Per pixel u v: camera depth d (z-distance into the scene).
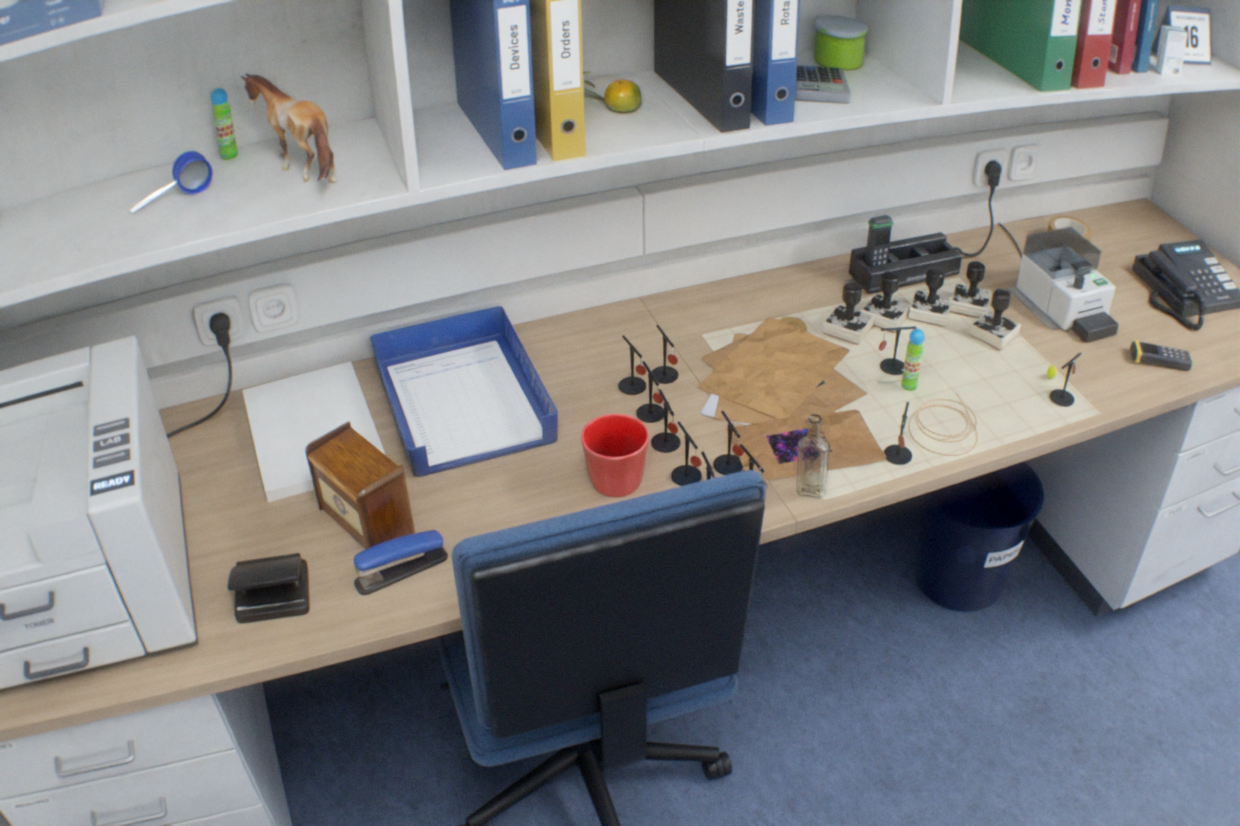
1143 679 2.407
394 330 2.072
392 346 2.089
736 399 2.004
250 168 1.719
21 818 1.556
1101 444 2.408
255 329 1.944
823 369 2.069
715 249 2.293
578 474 1.861
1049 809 2.156
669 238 2.176
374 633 1.596
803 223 2.274
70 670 1.441
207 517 1.779
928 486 1.850
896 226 2.405
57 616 1.419
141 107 1.680
